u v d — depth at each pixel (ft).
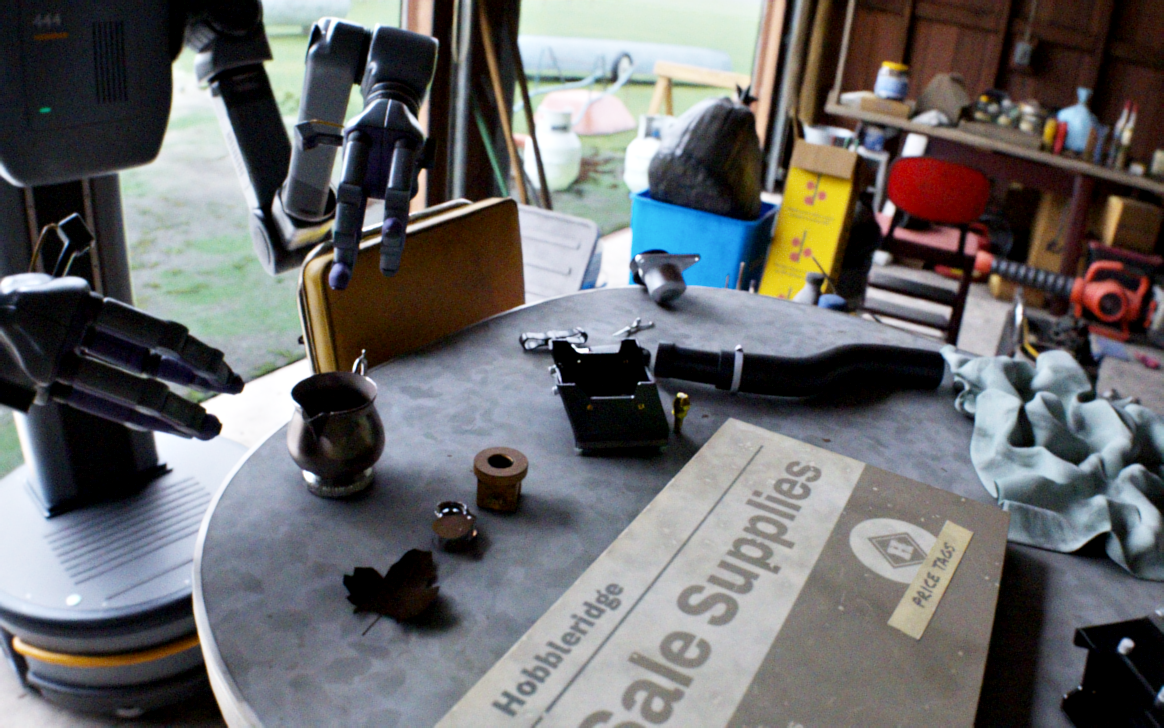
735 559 1.924
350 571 1.886
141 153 3.485
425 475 2.280
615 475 2.381
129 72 3.290
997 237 13.818
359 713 1.516
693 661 1.612
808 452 2.409
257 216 3.756
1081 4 14.382
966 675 1.618
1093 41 14.389
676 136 7.051
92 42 3.099
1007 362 3.025
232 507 2.043
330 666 1.615
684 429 2.663
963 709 1.531
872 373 3.071
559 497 2.254
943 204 8.252
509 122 8.076
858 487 2.259
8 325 1.549
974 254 8.533
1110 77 14.567
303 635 1.682
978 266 12.198
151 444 4.712
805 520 2.093
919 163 8.197
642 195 7.763
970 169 8.018
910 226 9.172
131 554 4.107
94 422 4.346
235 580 1.802
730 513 2.093
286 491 2.135
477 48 8.382
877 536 2.054
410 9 7.789
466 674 1.645
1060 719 1.631
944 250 8.618
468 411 2.628
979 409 2.820
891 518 2.133
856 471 2.336
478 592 1.876
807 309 3.789
